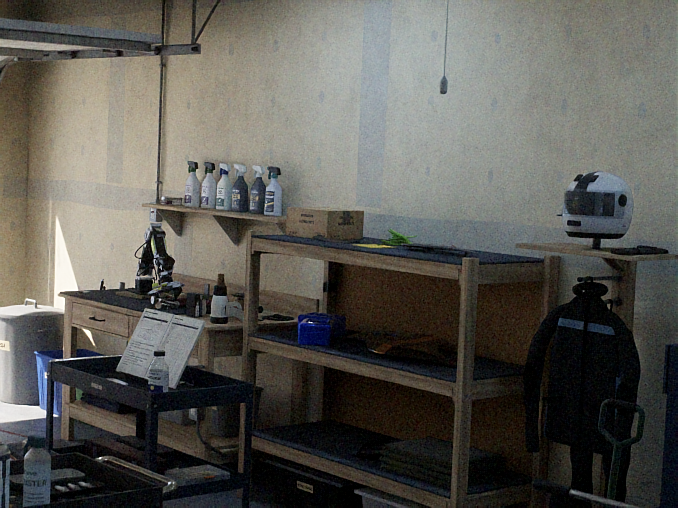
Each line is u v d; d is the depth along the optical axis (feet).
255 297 21.641
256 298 21.656
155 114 26.901
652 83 17.768
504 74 19.760
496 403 19.977
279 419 24.024
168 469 17.232
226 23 25.006
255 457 22.637
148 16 27.024
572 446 17.546
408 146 21.344
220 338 21.950
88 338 29.091
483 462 18.942
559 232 19.023
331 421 22.738
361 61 22.157
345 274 22.531
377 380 21.975
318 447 20.753
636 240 18.013
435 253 19.303
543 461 19.179
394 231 20.606
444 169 20.743
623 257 16.458
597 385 17.176
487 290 20.070
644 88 17.867
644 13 17.843
